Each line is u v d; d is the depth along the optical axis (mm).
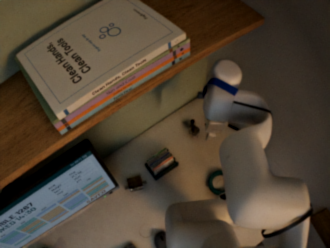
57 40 500
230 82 558
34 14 491
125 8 489
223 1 521
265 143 476
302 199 347
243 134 443
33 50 507
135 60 437
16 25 491
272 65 615
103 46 465
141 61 441
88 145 655
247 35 633
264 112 501
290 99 625
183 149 1050
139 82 486
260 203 358
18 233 833
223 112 547
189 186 999
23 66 498
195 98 1116
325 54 414
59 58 480
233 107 537
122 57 446
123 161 1095
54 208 820
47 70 477
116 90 473
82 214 1065
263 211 359
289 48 513
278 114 718
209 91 560
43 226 887
